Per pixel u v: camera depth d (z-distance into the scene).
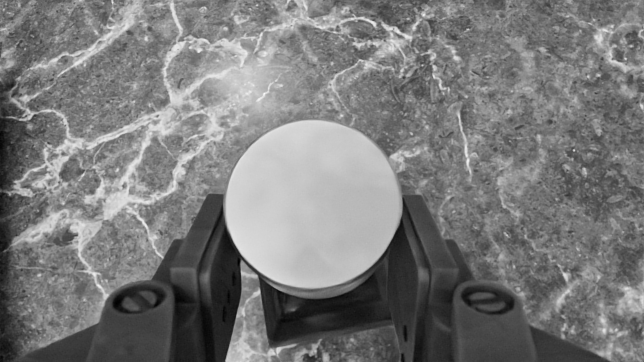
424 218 0.118
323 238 0.111
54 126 0.316
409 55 0.324
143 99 0.320
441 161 0.304
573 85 0.316
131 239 0.294
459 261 0.115
